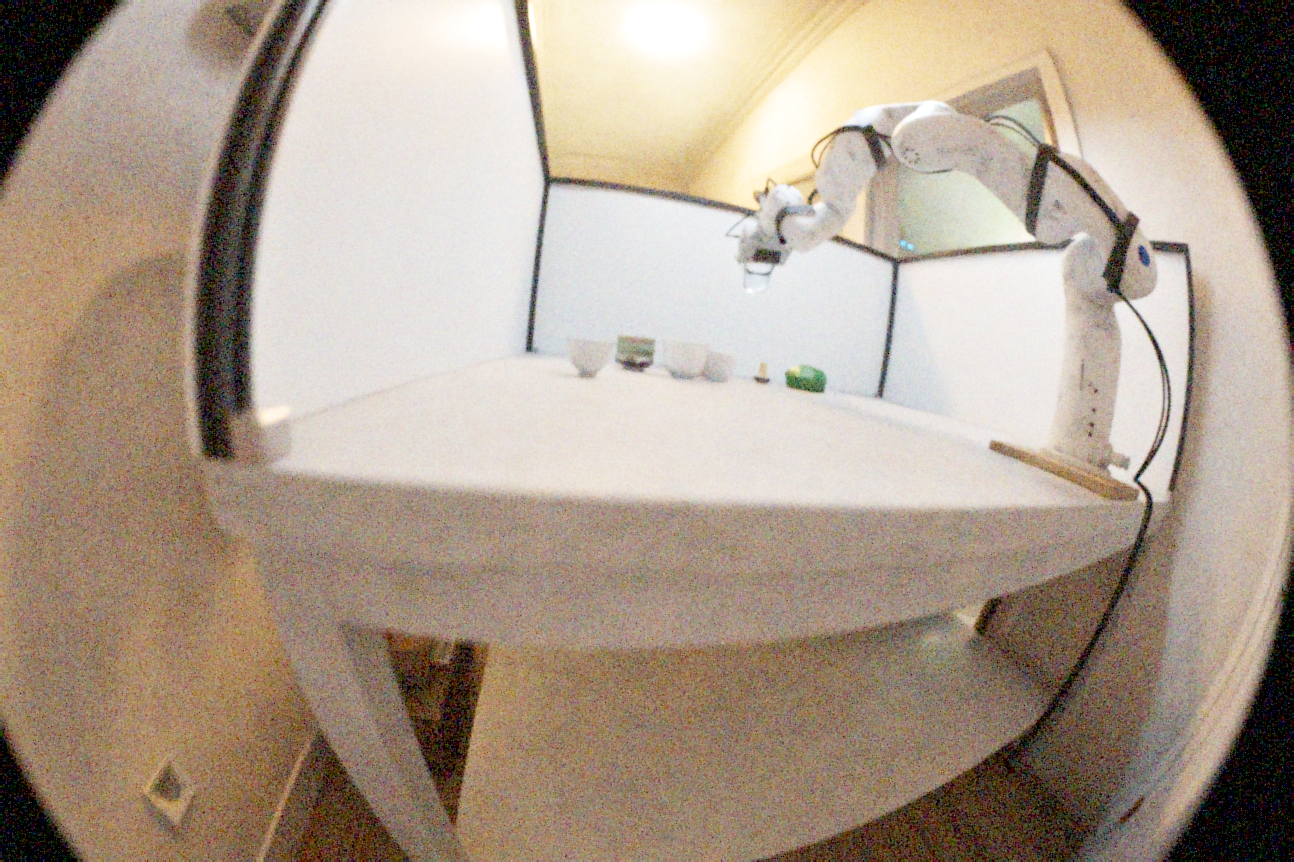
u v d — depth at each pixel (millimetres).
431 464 137
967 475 221
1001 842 342
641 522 131
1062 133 416
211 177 75
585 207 1149
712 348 1326
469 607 145
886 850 456
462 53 255
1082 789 296
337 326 205
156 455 272
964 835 414
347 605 139
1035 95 480
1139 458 402
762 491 147
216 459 107
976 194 2460
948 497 164
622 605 152
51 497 104
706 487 145
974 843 379
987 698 597
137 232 172
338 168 159
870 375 1420
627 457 173
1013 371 814
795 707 670
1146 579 355
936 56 758
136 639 202
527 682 699
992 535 162
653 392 436
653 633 158
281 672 503
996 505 158
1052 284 629
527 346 1238
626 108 3026
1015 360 804
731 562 140
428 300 358
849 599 168
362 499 118
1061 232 237
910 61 904
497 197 558
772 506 136
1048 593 667
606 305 1249
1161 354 139
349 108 144
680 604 155
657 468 162
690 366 694
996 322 861
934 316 1130
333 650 145
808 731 607
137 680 183
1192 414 245
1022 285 738
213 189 77
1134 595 383
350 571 135
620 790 492
